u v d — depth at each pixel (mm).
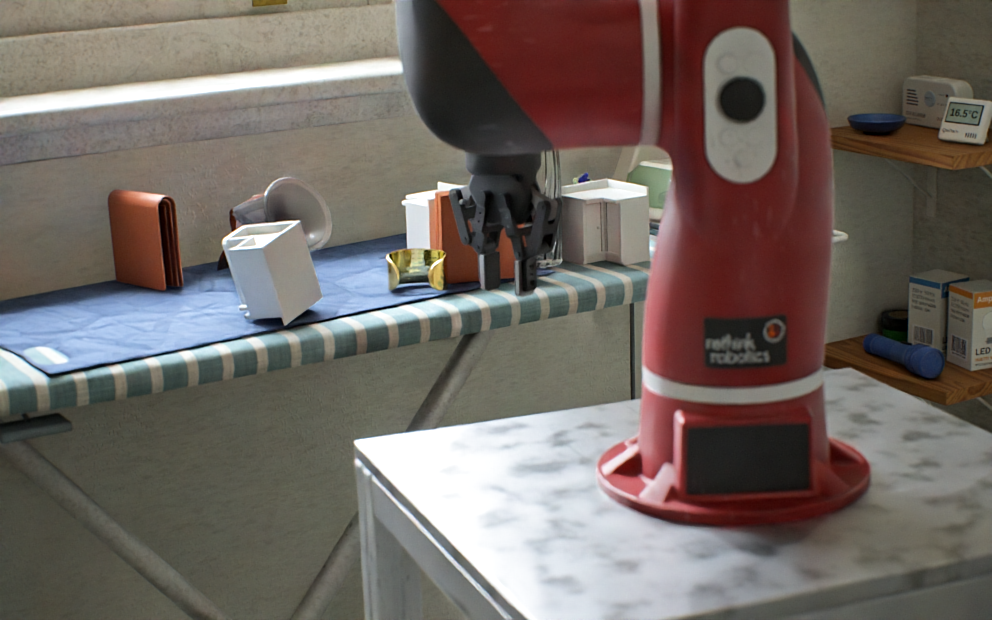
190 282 1959
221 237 2106
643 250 1982
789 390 1275
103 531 1860
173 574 1917
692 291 1266
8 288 1981
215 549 2186
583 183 2004
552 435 1469
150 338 1725
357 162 2180
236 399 2160
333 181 2169
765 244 1252
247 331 1736
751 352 1259
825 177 1292
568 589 1156
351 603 2307
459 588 1253
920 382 2437
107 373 1630
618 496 1304
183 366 1663
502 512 1299
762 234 1250
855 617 1160
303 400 2209
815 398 1298
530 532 1258
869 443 1418
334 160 2163
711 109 1240
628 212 1959
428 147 2228
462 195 1787
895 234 2685
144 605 2150
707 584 1155
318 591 1974
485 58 1287
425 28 1308
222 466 2168
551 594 1149
